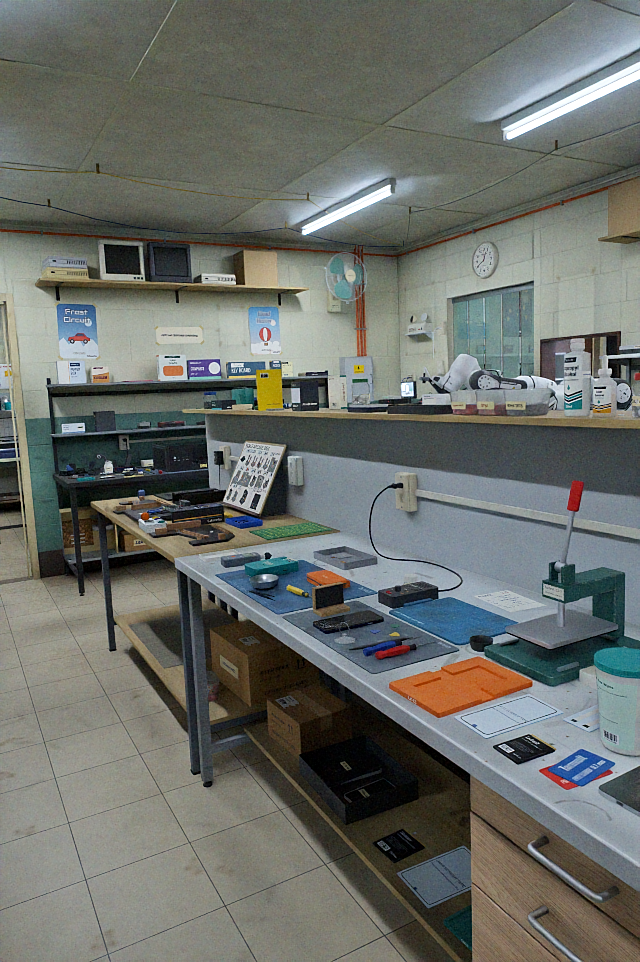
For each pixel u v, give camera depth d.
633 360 4.369
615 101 3.206
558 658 1.278
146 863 1.982
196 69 2.719
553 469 1.656
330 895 1.827
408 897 1.592
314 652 1.414
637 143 3.799
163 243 5.146
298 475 2.818
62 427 5.056
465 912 1.533
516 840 0.970
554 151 3.878
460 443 1.947
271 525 2.747
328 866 1.938
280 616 1.639
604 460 1.524
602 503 1.540
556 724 1.073
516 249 5.142
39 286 5.007
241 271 5.535
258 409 2.895
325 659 1.373
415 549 2.190
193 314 5.573
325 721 2.224
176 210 4.796
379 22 2.423
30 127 3.227
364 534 2.455
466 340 6.942
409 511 2.148
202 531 2.639
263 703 2.566
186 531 2.630
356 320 6.281
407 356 6.470
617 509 1.507
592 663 1.249
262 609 1.697
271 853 2.003
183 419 5.616
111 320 5.272
